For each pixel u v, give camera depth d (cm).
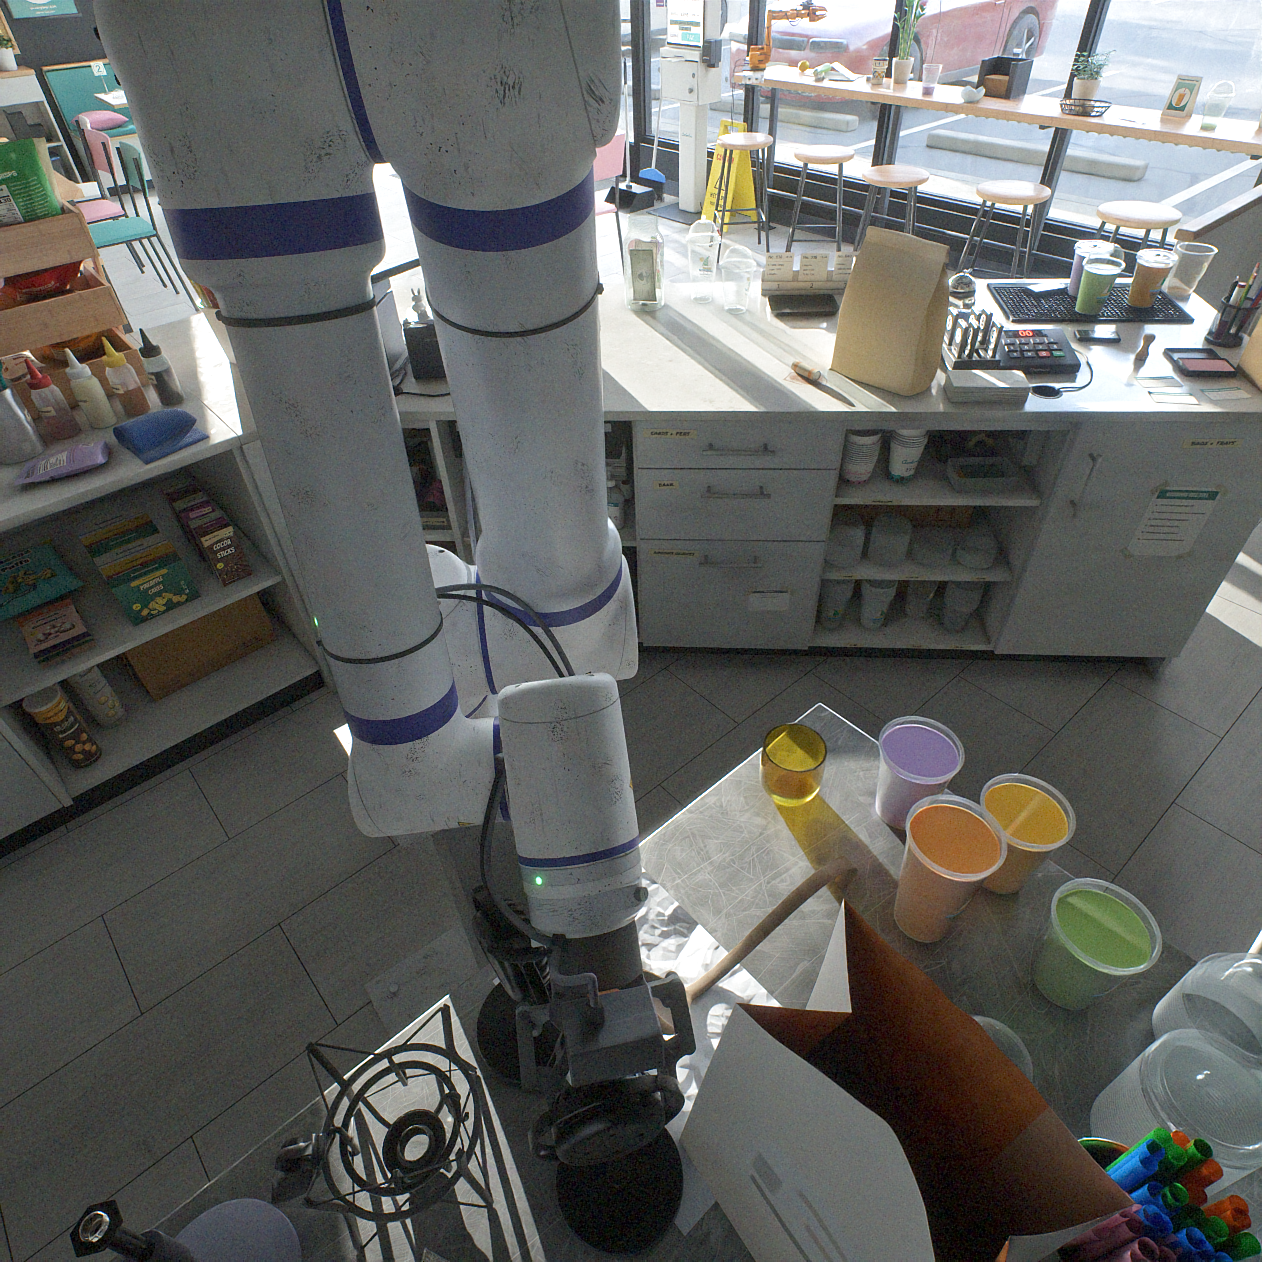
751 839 98.2
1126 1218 50.7
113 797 213.2
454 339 59.5
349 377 53.4
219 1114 156.6
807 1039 59.6
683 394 188.3
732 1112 62.9
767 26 452.8
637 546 213.3
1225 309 196.7
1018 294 224.8
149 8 40.7
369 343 54.2
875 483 204.8
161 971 178.1
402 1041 82.1
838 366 193.2
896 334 177.6
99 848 202.2
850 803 101.6
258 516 196.9
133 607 194.9
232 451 183.9
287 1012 170.6
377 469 57.2
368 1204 71.8
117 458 174.8
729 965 85.6
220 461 201.2
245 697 223.1
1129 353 196.6
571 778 60.9
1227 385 182.7
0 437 170.4
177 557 198.0
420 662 65.8
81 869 197.9
